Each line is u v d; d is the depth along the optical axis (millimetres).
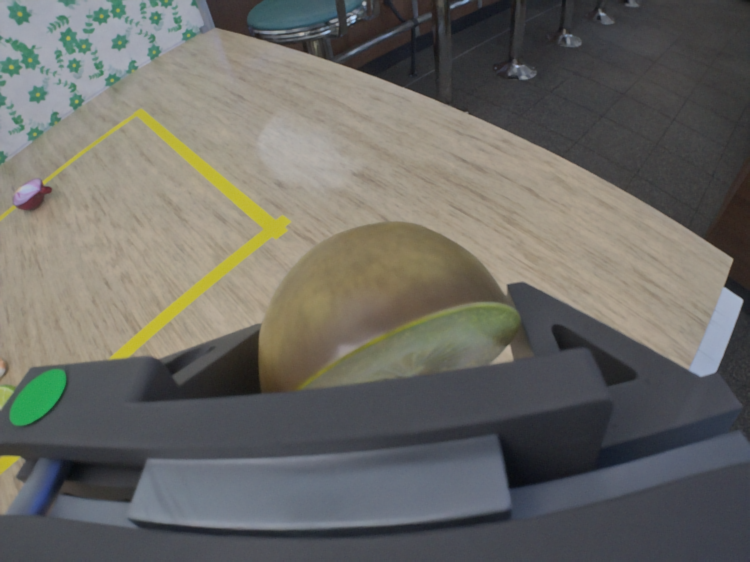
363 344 61
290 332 69
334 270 70
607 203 497
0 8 675
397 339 63
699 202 1464
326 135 645
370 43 1819
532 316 84
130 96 871
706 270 419
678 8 2656
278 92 749
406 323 61
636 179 1574
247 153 647
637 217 478
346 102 694
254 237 537
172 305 491
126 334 475
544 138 1778
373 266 67
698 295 403
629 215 481
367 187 563
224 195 595
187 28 1004
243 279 500
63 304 519
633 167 1617
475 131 607
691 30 2403
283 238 529
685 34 2368
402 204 537
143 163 684
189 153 674
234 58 882
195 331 465
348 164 596
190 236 556
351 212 540
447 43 1612
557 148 1731
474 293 67
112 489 52
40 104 828
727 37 2306
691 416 54
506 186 533
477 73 2159
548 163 550
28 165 787
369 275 66
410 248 70
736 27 2386
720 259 424
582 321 79
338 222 533
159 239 562
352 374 68
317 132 653
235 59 877
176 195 613
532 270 455
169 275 520
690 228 1396
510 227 493
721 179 1522
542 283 443
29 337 493
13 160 823
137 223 591
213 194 600
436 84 1794
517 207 510
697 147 1656
